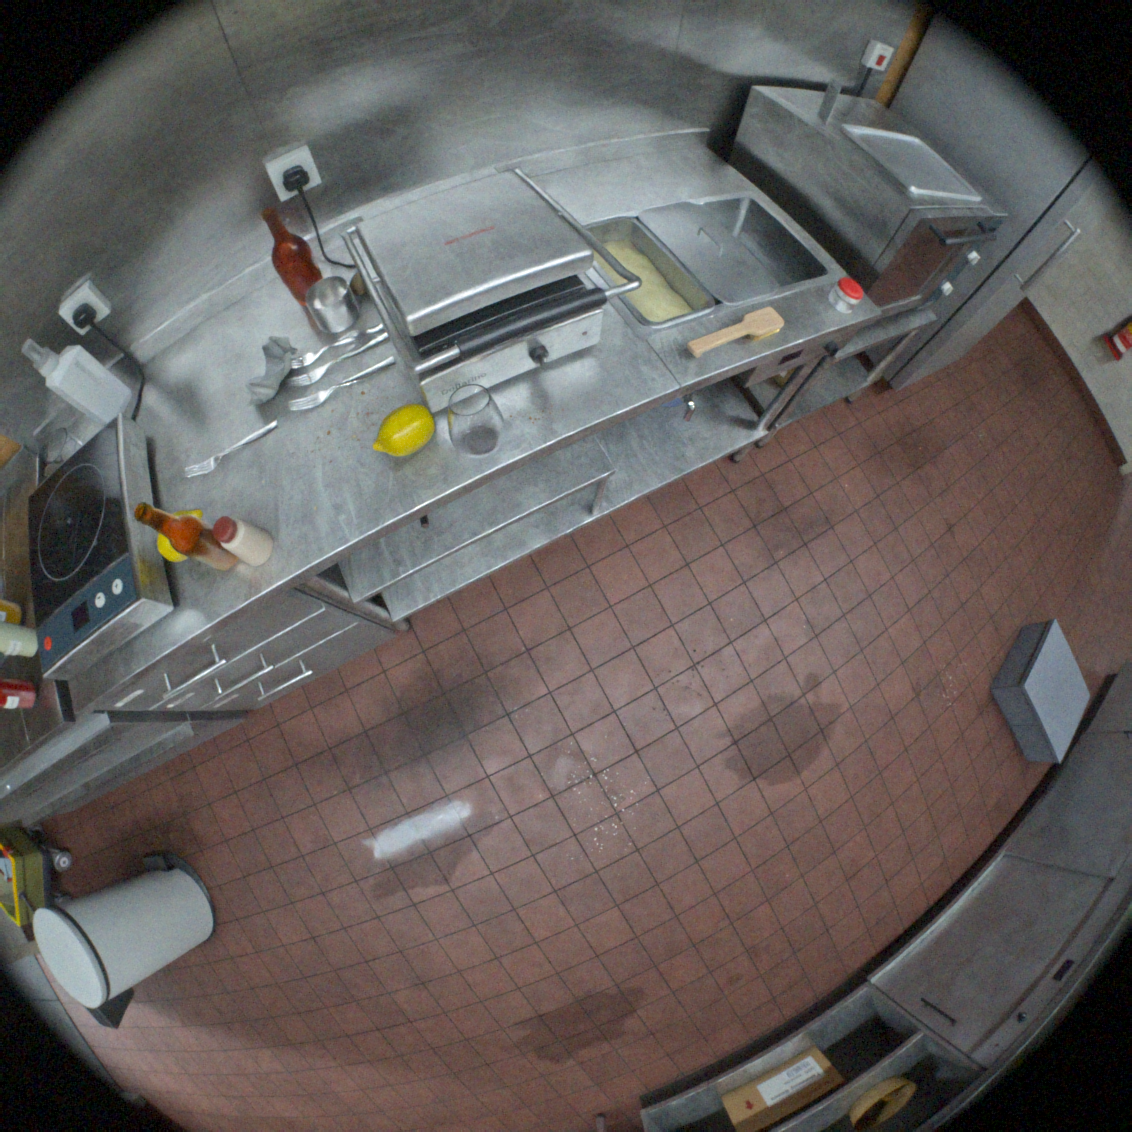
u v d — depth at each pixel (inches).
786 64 29.37
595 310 27.87
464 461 29.64
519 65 25.13
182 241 25.37
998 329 80.34
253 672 40.62
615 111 32.56
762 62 29.01
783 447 69.43
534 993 50.94
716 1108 39.97
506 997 50.69
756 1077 41.40
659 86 30.66
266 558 27.85
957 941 40.61
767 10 22.33
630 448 57.98
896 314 47.29
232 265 30.37
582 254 23.70
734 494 67.42
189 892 49.09
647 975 51.68
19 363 22.15
